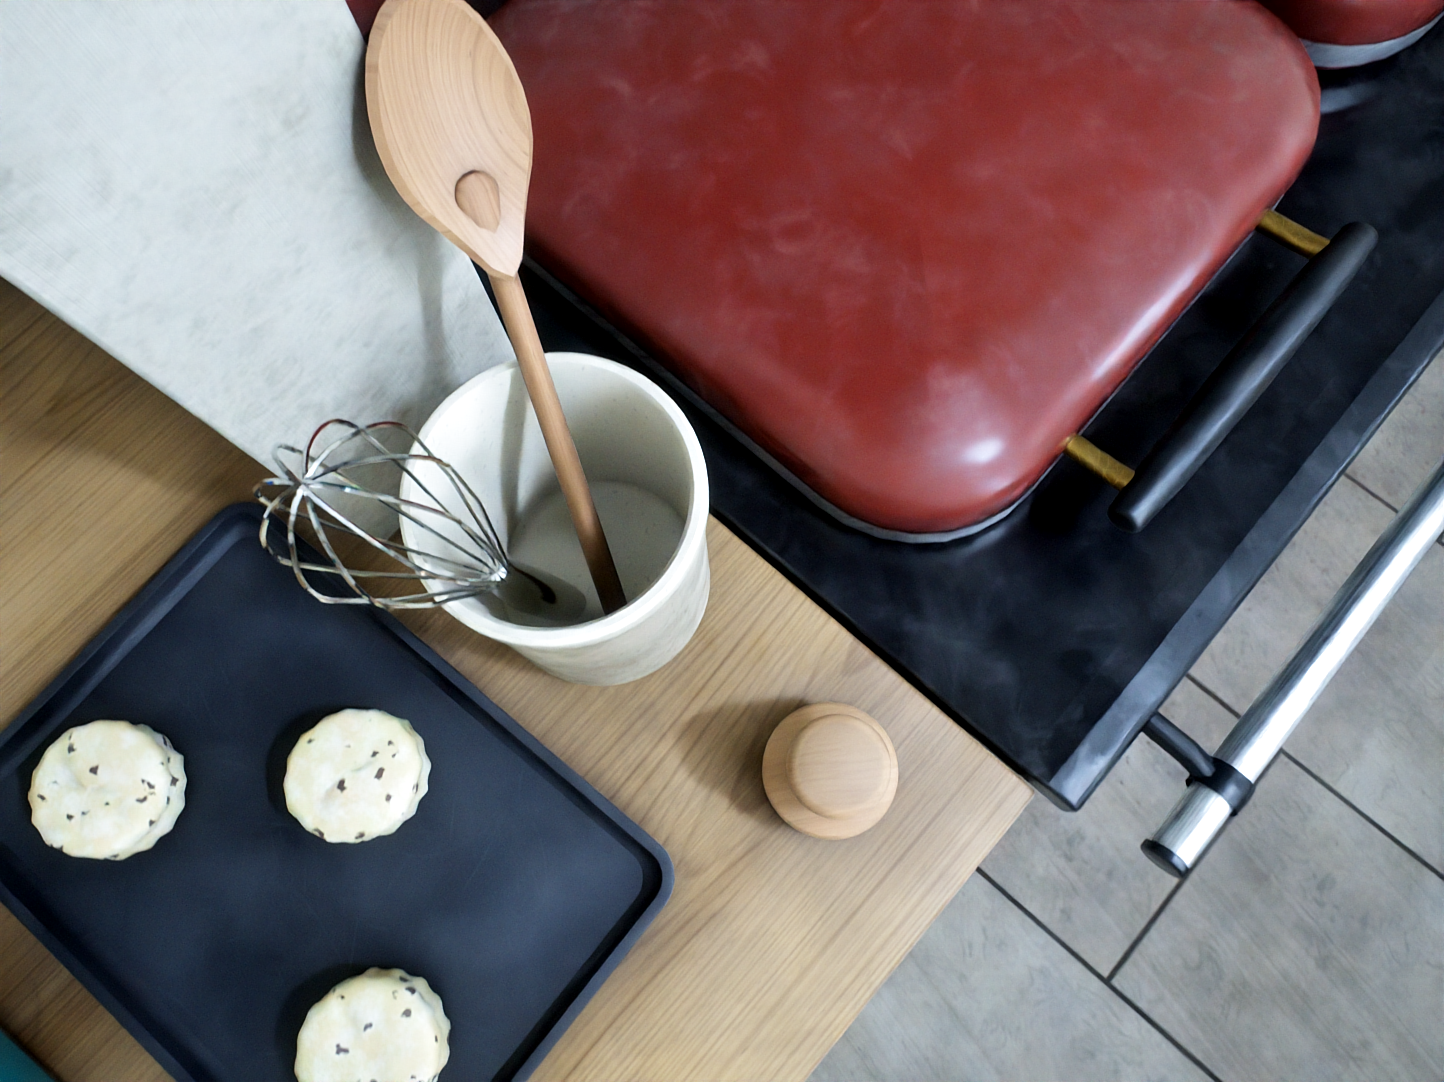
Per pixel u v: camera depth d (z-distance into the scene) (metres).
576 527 0.434
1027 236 0.483
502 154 0.333
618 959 0.455
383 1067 0.427
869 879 0.475
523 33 0.527
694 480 0.373
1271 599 1.422
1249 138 0.500
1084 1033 1.275
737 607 0.512
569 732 0.497
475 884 0.476
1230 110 0.503
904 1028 1.282
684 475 0.413
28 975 0.472
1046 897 1.322
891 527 0.491
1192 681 1.395
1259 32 0.517
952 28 0.514
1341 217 0.562
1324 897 1.313
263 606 0.515
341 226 0.338
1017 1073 1.265
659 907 0.460
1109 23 0.515
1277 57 0.513
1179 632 0.497
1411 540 0.519
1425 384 1.505
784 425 0.475
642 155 0.502
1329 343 0.541
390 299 0.386
